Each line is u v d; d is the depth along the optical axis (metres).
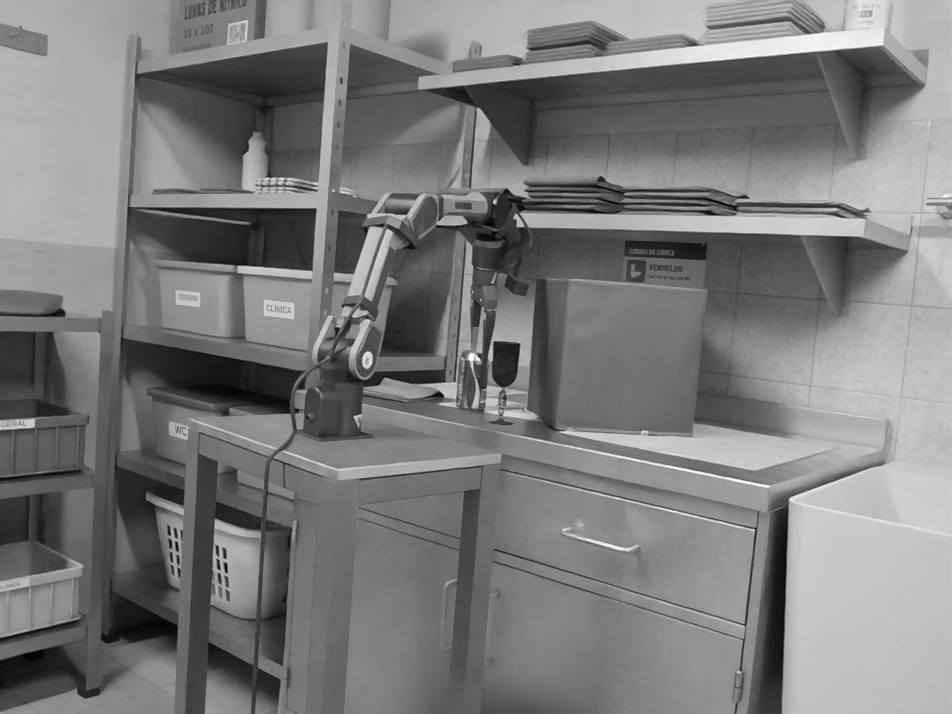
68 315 2.313
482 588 1.389
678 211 1.810
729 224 1.686
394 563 1.820
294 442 1.340
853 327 1.838
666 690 1.443
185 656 1.483
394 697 1.825
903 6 1.768
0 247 2.430
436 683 1.753
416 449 1.362
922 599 1.208
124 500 2.799
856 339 1.834
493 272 1.790
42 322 2.182
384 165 2.671
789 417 1.899
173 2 2.739
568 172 2.268
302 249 2.904
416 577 1.783
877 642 1.249
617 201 1.970
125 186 2.629
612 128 2.186
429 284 2.563
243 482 2.459
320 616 1.204
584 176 1.931
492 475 1.377
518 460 1.624
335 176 2.092
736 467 1.449
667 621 1.441
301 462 1.237
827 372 1.872
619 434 1.703
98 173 2.619
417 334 2.594
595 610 1.526
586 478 1.534
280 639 2.373
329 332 1.430
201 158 2.876
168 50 2.745
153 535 2.891
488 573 1.395
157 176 2.765
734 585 1.370
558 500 1.571
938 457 1.739
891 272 1.791
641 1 2.132
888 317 1.795
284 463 1.274
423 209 1.496
